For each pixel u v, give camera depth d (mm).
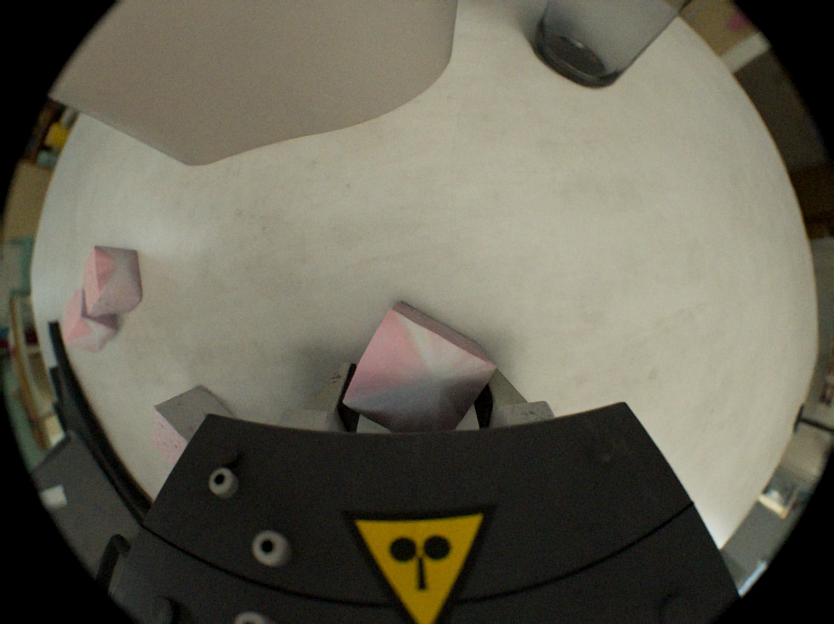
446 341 76
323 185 109
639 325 112
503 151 108
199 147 88
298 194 109
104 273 78
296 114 88
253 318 111
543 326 112
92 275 72
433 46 78
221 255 110
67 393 89
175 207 109
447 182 109
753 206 107
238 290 111
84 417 103
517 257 110
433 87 106
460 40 104
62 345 109
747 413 116
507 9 102
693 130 105
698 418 115
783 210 106
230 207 109
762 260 109
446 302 111
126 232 109
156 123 56
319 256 110
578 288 111
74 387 107
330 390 84
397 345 77
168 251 110
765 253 109
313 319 111
